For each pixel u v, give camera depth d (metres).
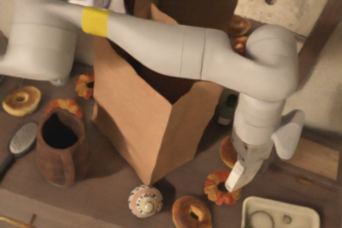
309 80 1.130
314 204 1.125
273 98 0.551
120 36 0.552
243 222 1.034
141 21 0.553
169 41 0.540
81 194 1.030
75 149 0.912
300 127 0.689
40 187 1.021
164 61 0.547
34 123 1.099
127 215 1.019
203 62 0.542
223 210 1.071
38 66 0.537
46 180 1.035
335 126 1.248
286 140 0.674
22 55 0.534
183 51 0.539
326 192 1.100
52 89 1.202
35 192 1.011
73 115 0.951
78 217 1.049
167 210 1.045
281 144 0.671
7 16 1.202
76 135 1.016
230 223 1.052
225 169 1.144
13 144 1.058
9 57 0.545
